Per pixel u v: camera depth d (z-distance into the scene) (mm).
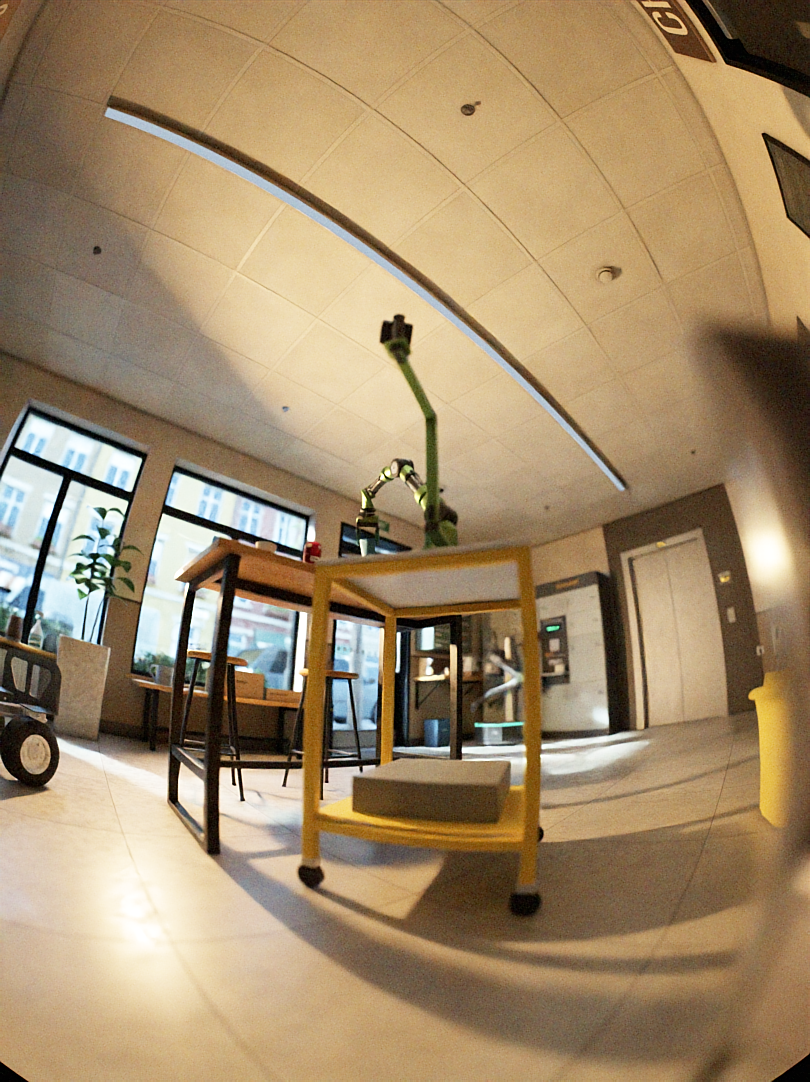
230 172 1380
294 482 4003
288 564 1278
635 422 3060
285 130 1217
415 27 760
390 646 1457
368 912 610
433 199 1592
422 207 1637
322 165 1411
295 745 3125
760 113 454
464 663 4463
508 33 743
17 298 1698
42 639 2004
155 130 1032
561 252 1797
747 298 1723
